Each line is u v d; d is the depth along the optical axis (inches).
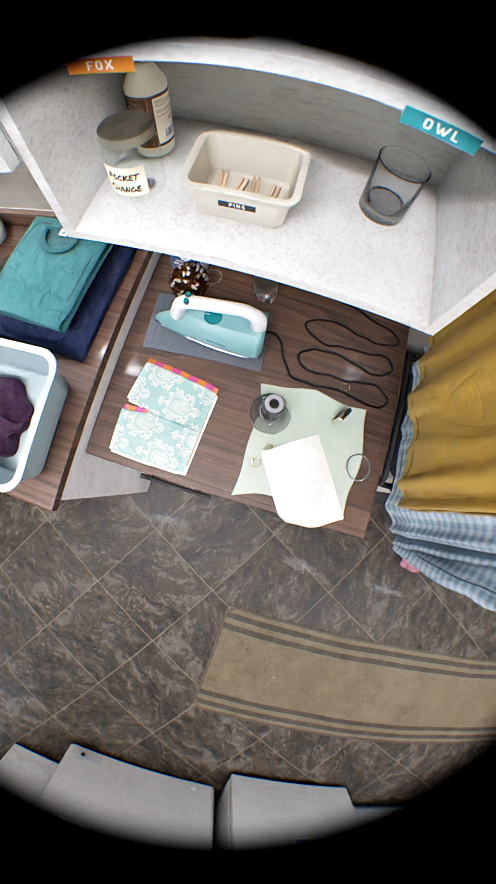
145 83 13.20
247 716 61.69
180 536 66.57
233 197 15.74
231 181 18.15
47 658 63.42
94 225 18.02
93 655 63.61
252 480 31.96
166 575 65.67
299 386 33.01
